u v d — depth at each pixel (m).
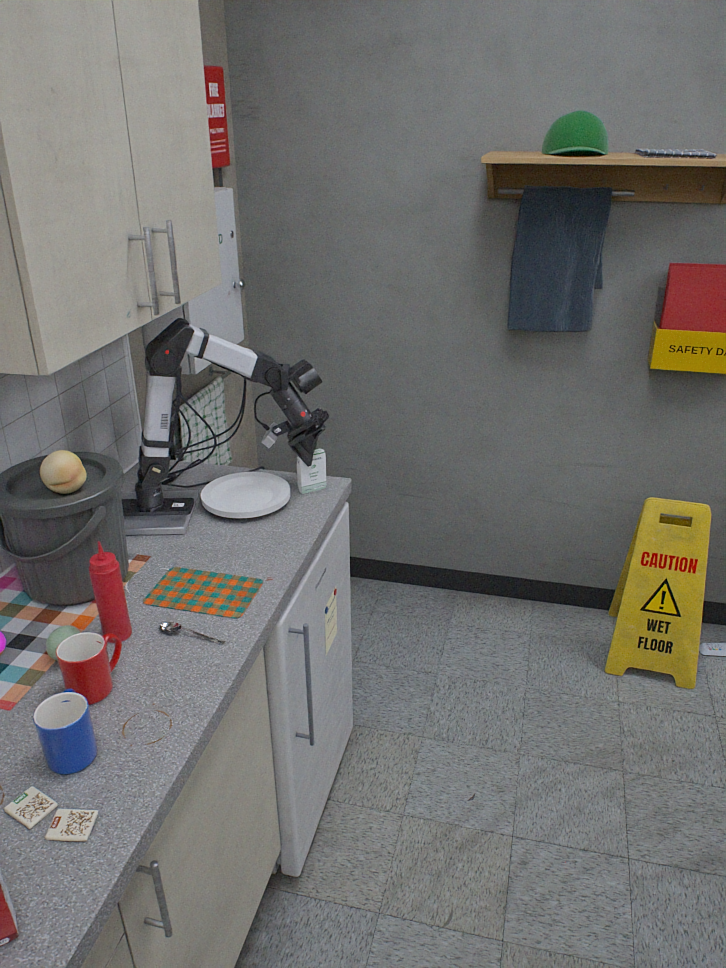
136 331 2.077
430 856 2.013
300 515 1.847
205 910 1.409
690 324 2.356
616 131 2.255
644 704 2.508
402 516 3.026
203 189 1.723
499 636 2.843
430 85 2.327
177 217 1.620
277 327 2.807
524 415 2.717
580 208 2.285
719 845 2.022
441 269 2.565
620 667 2.625
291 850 1.869
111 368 1.959
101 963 1.042
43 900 0.953
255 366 1.760
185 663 1.364
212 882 1.431
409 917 1.860
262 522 1.818
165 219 1.571
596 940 1.797
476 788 2.213
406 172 2.457
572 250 2.338
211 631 1.446
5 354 1.255
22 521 1.407
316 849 2.037
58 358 1.273
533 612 2.972
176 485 1.964
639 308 2.460
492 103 2.306
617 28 2.140
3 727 1.225
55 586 1.477
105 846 1.024
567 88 2.238
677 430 2.602
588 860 1.992
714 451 2.601
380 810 2.149
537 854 2.012
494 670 2.673
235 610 1.502
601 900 1.889
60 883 0.974
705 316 2.334
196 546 1.724
